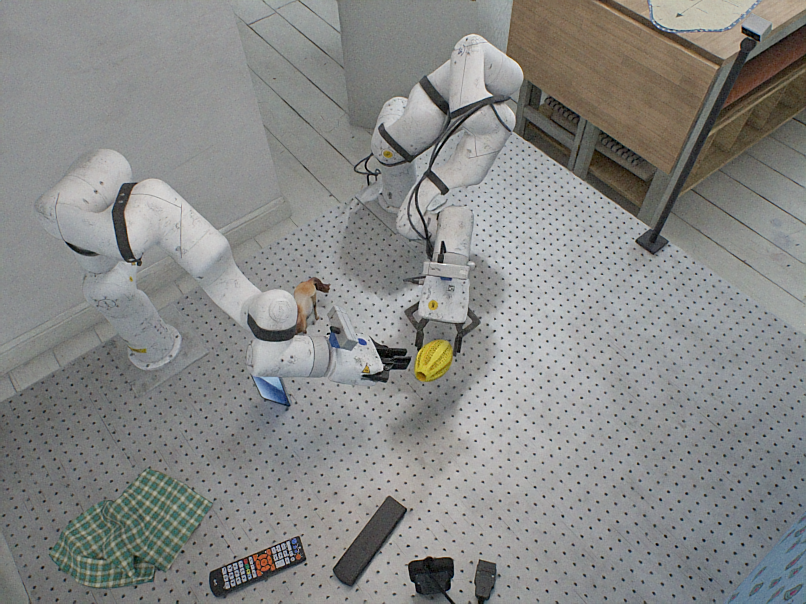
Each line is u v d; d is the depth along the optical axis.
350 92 3.075
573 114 2.883
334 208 1.749
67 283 2.397
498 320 1.518
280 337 1.043
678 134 2.207
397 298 1.566
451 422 1.373
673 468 1.307
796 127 3.102
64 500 1.309
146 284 2.626
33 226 2.153
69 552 1.234
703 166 2.797
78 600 1.199
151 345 1.414
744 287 2.579
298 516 1.270
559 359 1.451
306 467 1.327
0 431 1.403
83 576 1.210
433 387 1.423
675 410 1.370
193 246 0.994
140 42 1.961
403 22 2.664
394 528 1.250
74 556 1.217
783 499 1.256
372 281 1.600
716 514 1.243
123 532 1.234
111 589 1.207
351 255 1.651
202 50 2.105
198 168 2.416
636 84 2.240
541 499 1.271
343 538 1.242
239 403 1.418
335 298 1.574
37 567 1.236
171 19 1.974
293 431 1.375
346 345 1.066
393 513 1.249
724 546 1.210
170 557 1.231
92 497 1.310
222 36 2.116
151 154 2.248
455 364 1.454
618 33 2.190
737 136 2.761
